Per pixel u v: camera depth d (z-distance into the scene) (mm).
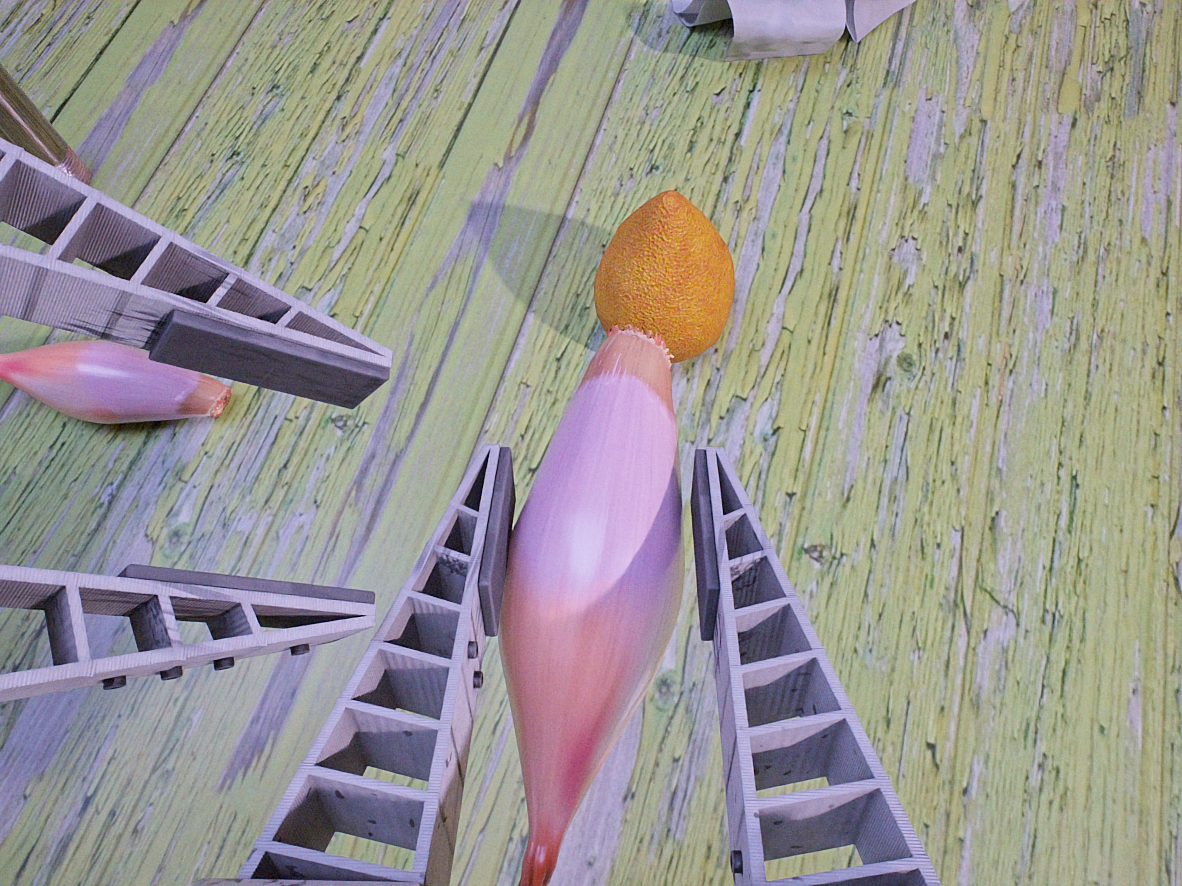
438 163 421
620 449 149
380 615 329
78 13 472
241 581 111
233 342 123
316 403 368
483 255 397
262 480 354
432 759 118
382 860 294
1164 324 371
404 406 366
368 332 382
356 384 136
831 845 115
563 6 463
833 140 419
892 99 428
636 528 145
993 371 364
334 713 114
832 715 113
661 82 438
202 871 294
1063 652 315
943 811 295
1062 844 290
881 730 306
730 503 149
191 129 435
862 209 401
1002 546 332
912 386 362
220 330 121
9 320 390
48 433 366
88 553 343
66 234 111
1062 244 389
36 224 121
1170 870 286
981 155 412
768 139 421
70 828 302
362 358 133
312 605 115
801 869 289
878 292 382
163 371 348
